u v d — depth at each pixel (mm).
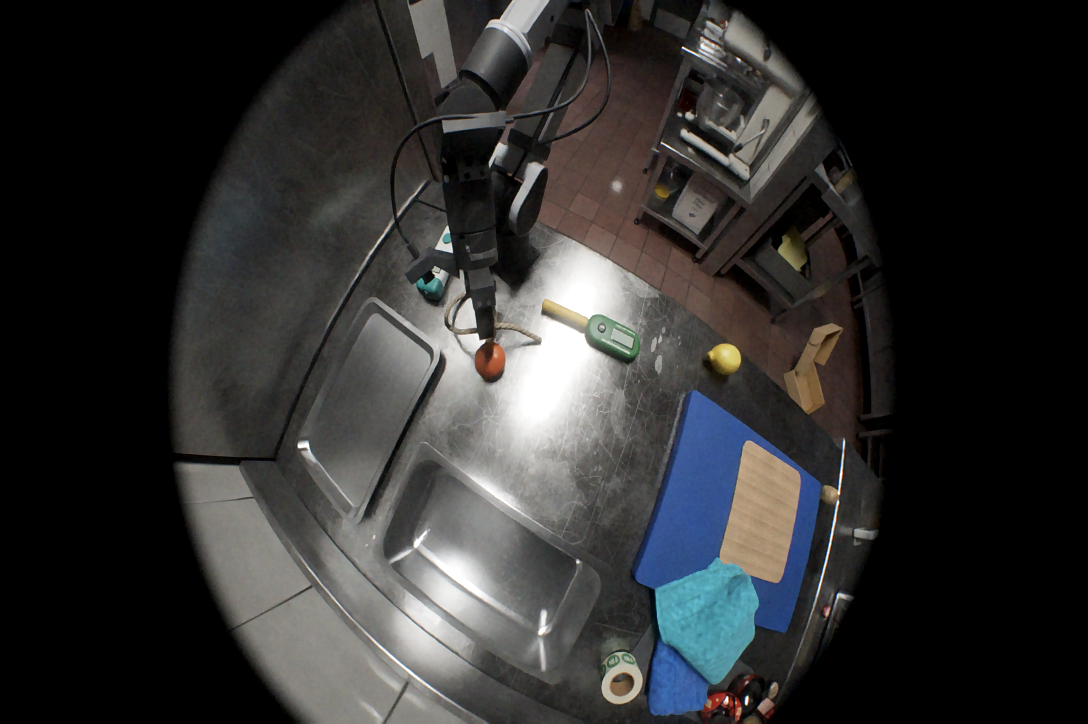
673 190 1413
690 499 328
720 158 925
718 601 259
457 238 236
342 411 370
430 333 404
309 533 295
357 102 254
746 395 380
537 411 376
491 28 134
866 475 330
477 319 290
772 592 282
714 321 1368
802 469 329
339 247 361
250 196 182
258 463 306
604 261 436
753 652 271
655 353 397
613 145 1730
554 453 363
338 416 368
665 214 1354
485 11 1815
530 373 389
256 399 291
